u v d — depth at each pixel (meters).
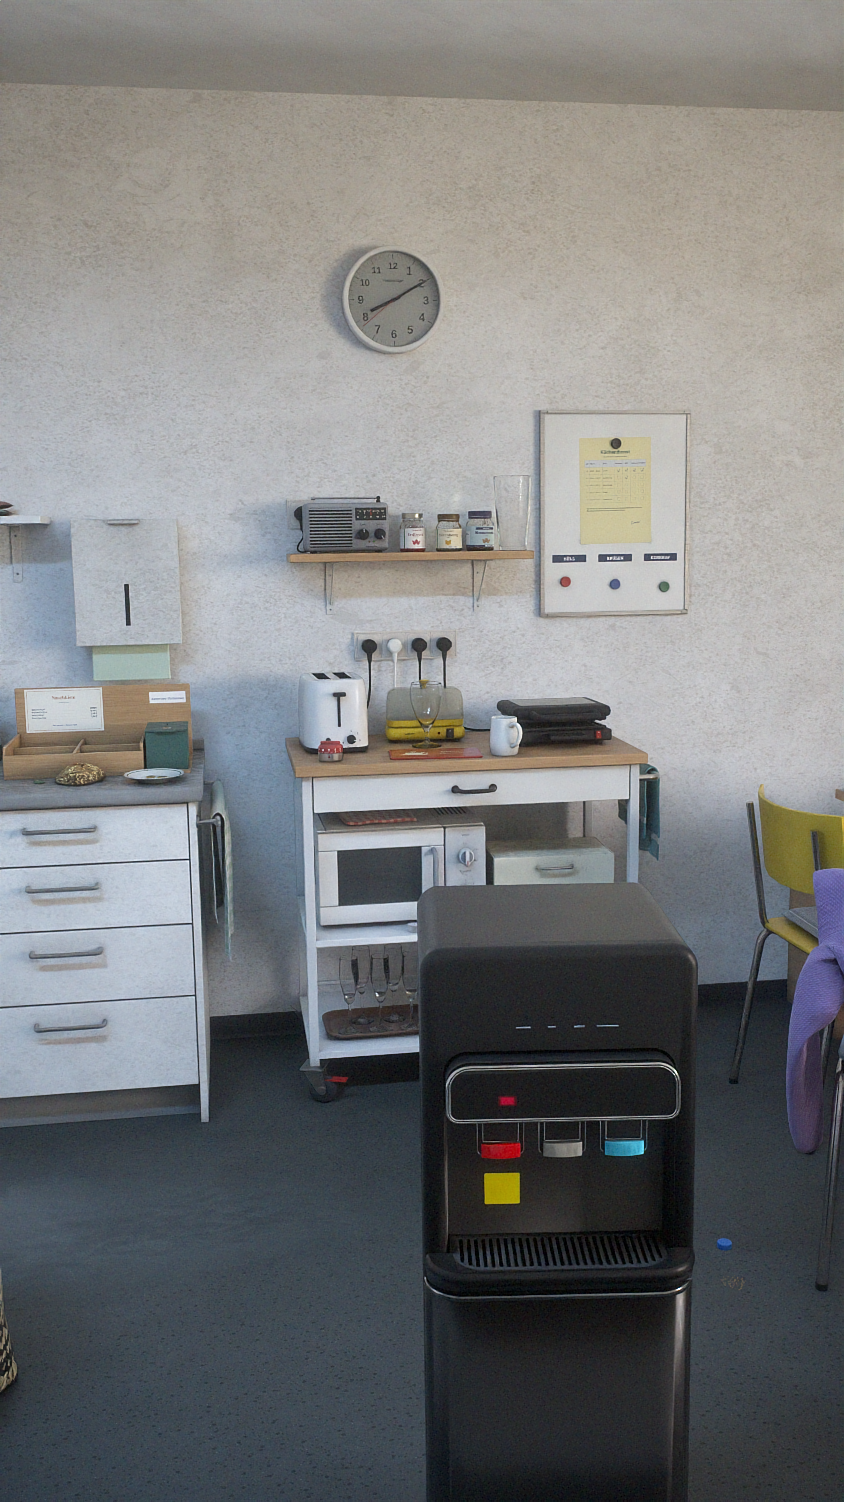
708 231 3.804
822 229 3.852
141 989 3.292
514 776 3.422
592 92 3.615
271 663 3.799
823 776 4.102
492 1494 1.631
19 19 3.053
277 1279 2.650
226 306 3.638
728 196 3.798
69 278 3.568
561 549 3.861
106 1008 3.286
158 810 3.233
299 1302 2.570
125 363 3.621
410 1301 2.568
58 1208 2.944
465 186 3.686
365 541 3.673
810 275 3.867
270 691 3.810
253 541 3.741
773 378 3.895
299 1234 2.820
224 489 3.709
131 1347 2.434
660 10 3.053
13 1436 2.197
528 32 3.176
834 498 3.976
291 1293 2.601
